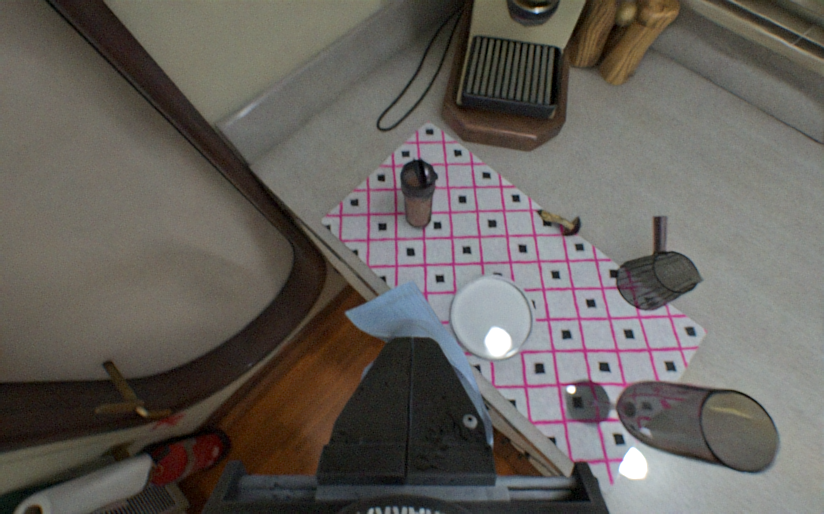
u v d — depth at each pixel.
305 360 1.319
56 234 0.510
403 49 0.643
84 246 0.554
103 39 0.312
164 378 0.952
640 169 0.549
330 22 0.504
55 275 0.551
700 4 0.529
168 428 0.993
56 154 0.445
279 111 0.524
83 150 0.465
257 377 1.238
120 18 0.329
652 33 0.520
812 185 0.538
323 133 0.575
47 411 0.635
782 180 0.541
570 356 0.445
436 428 0.148
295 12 0.454
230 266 0.874
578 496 0.132
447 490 0.127
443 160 0.551
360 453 0.132
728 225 0.514
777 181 0.540
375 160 0.556
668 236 0.508
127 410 0.719
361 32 0.541
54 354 0.651
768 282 0.483
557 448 0.411
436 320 0.459
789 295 0.476
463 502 0.122
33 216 0.472
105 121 0.461
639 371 0.438
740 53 0.556
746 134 0.572
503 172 0.547
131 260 0.639
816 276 0.486
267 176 0.546
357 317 0.447
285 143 0.568
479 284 0.476
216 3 0.380
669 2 0.498
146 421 0.832
